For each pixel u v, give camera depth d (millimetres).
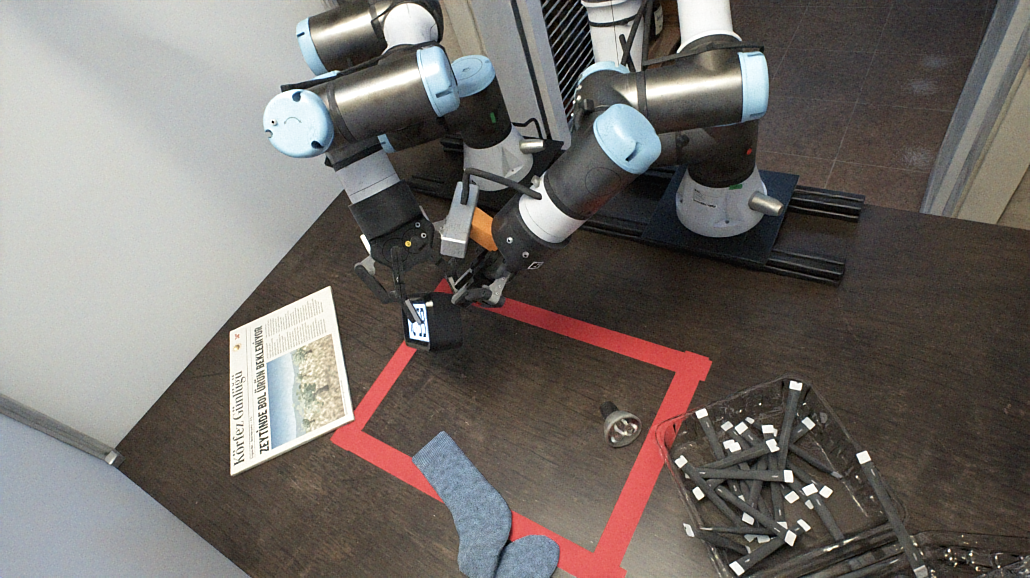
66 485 630
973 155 1125
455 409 822
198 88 918
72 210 815
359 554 731
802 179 2043
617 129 479
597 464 719
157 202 909
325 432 852
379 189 656
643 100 543
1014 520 573
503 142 983
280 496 812
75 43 769
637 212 958
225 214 1011
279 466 843
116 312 899
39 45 738
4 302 775
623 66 587
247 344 1005
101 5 782
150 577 502
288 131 537
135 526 641
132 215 883
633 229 898
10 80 723
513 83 1600
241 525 801
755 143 749
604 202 535
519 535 692
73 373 869
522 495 721
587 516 685
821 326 750
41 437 798
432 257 700
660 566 632
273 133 538
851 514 613
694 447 700
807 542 608
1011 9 1139
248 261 1073
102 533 541
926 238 787
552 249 577
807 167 2070
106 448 920
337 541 749
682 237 854
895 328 723
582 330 845
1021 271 724
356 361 925
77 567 423
